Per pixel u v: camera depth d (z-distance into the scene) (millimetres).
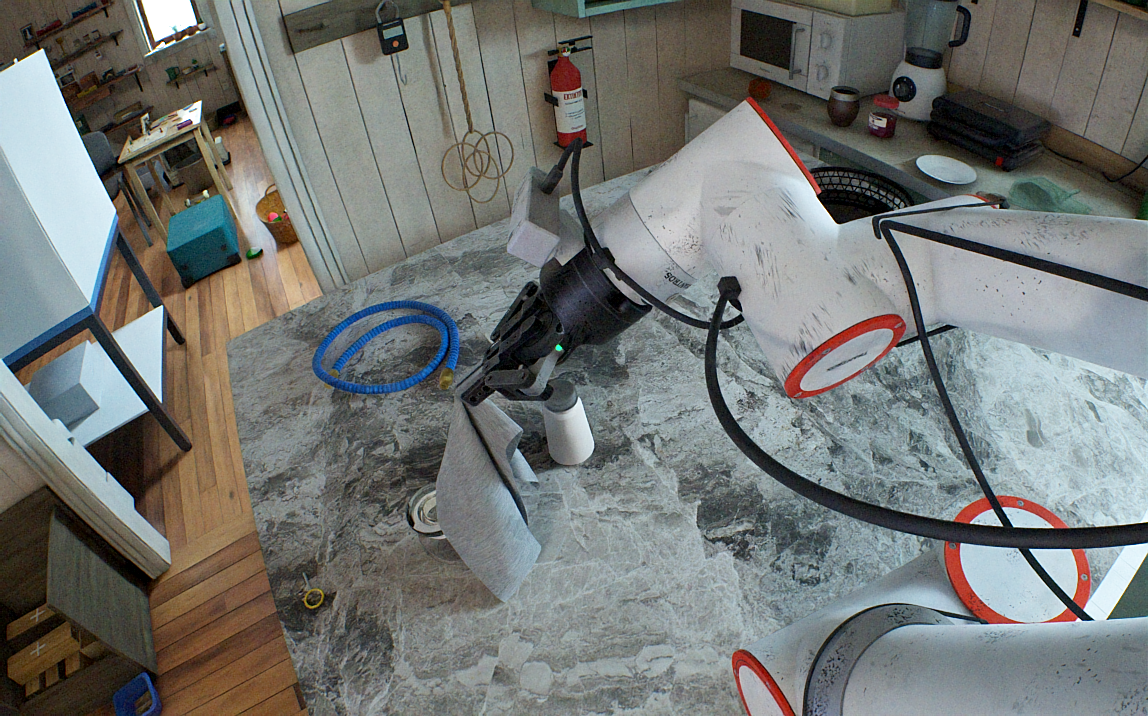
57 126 1411
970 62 1469
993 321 303
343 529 668
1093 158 1299
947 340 870
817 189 367
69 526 1201
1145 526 109
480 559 576
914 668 245
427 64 1292
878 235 329
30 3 3006
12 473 1063
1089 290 236
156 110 4463
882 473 705
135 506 1714
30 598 1212
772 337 328
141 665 1235
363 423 789
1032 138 1214
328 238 1373
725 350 868
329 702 519
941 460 714
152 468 1838
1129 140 1200
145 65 4143
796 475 166
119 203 3761
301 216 1301
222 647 1382
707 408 791
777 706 335
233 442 1927
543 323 432
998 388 796
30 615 1147
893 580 395
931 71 1381
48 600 971
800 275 316
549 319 431
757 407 789
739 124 351
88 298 1392
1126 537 110
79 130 4007
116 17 3684
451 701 528
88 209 1577
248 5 943
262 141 1142
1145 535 108
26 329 1266
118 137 4331
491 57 1379
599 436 763
